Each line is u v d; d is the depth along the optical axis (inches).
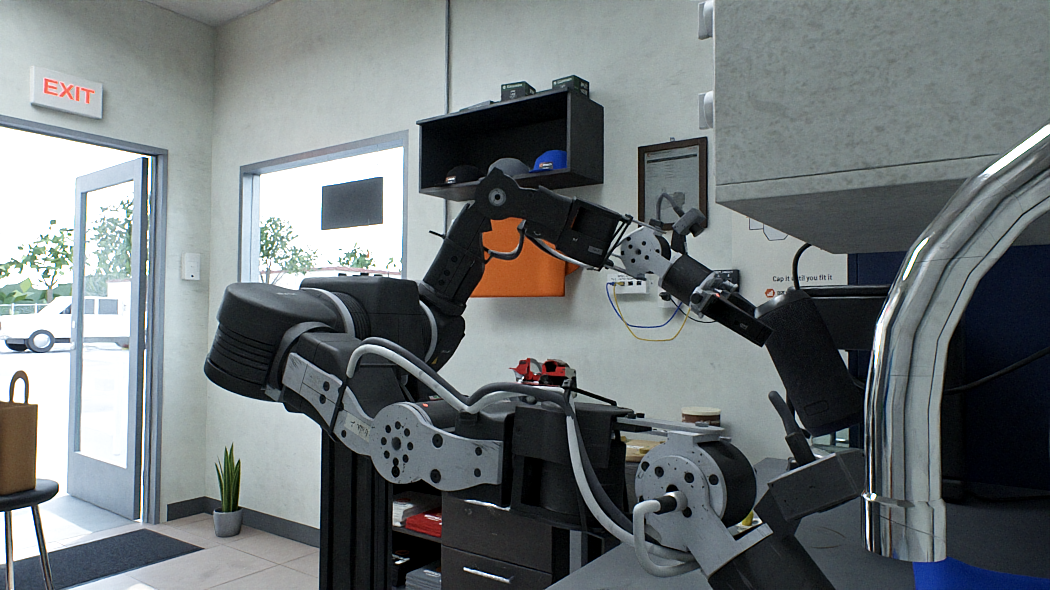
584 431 16.73
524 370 100.52
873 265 52.24
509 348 110.98
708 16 27.15
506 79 112.95
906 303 8.65
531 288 103.09
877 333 8.99
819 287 45.49
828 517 37.98
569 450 16.77
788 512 13.98
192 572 123.42
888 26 21.19
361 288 29.12
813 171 22.34
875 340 9.02
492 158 113.68
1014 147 8.20
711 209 92.03
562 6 106.94
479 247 35.00
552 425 17.14
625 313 99.03
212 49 164.70
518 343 109.97
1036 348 46.31
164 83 154.99
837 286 44.88
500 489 17.73
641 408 97.13
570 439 16.30
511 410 19.11
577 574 29.20
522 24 111.37
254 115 154.51
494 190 33.84
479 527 95.70
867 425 9.04
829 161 22.07
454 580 98.07
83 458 170.71
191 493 159.08
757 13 23.56
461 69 118.76
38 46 134.49
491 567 94.27
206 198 162.99
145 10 151.68
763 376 87.40
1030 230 30.80
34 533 145.03
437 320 34.88
